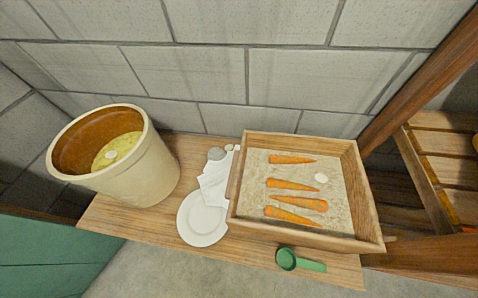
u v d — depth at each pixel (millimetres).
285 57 438
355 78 451
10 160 693
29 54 584
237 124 697
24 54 589
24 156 733
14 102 688
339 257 501
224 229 548
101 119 540
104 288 808
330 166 549
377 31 360
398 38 363
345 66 430
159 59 509
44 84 705
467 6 307
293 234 370
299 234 367
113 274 838
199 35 430
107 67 571
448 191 344
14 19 485
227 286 786
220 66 493
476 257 257
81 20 454
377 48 389
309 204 457
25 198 751
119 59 535
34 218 521
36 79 688
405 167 737
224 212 580
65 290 702
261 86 524
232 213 411
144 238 562
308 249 517
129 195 509
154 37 457
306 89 504
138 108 508
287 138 534
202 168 702
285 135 528
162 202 629
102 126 554
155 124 804
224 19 391
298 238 393
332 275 478
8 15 478
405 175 737
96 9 424
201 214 591
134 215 607
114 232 578
